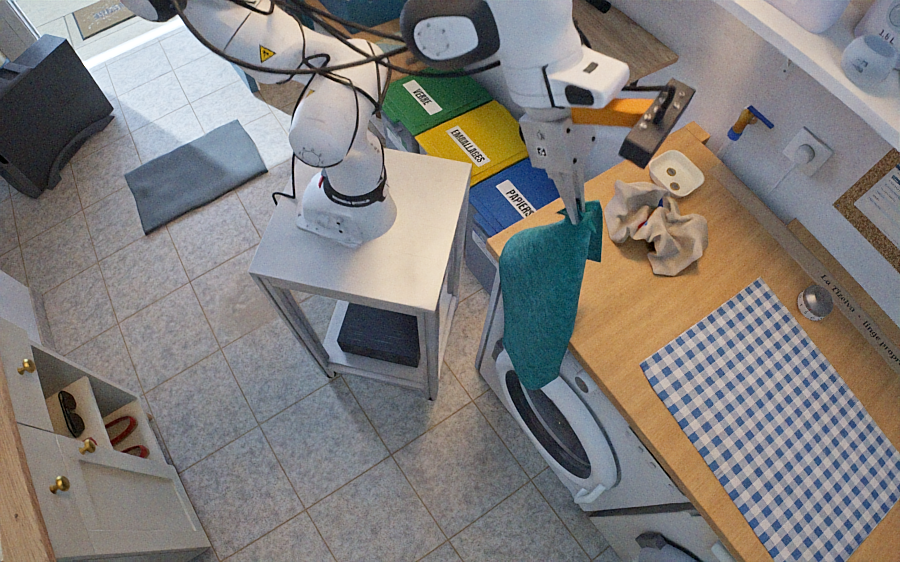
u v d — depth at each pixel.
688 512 0.895
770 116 0.967
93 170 2.101
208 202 2.028
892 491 0.755
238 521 1.483
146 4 0.520
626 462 1.034
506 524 1.531
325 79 0.740
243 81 2.356
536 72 0.482
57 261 1.873
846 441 0.799
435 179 1.139
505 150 1.641
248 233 1.979
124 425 1.451
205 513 1.484
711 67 1.029
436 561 1.469
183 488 1.402
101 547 0.853
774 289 0.945
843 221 0.933
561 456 1.339
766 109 0.966
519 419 1.427
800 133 0.915
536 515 1.548
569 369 1.045
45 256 1.881
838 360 0.878
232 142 2.181
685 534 0.954
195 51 2.502
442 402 1.708
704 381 0.846
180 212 1.990
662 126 0.456
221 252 1.933
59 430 1.178
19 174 1.867
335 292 1.009
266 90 2.365
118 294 1.822
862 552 0.712
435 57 0.494
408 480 1.583
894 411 0.831
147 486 1.204
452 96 1.748
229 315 1.810
